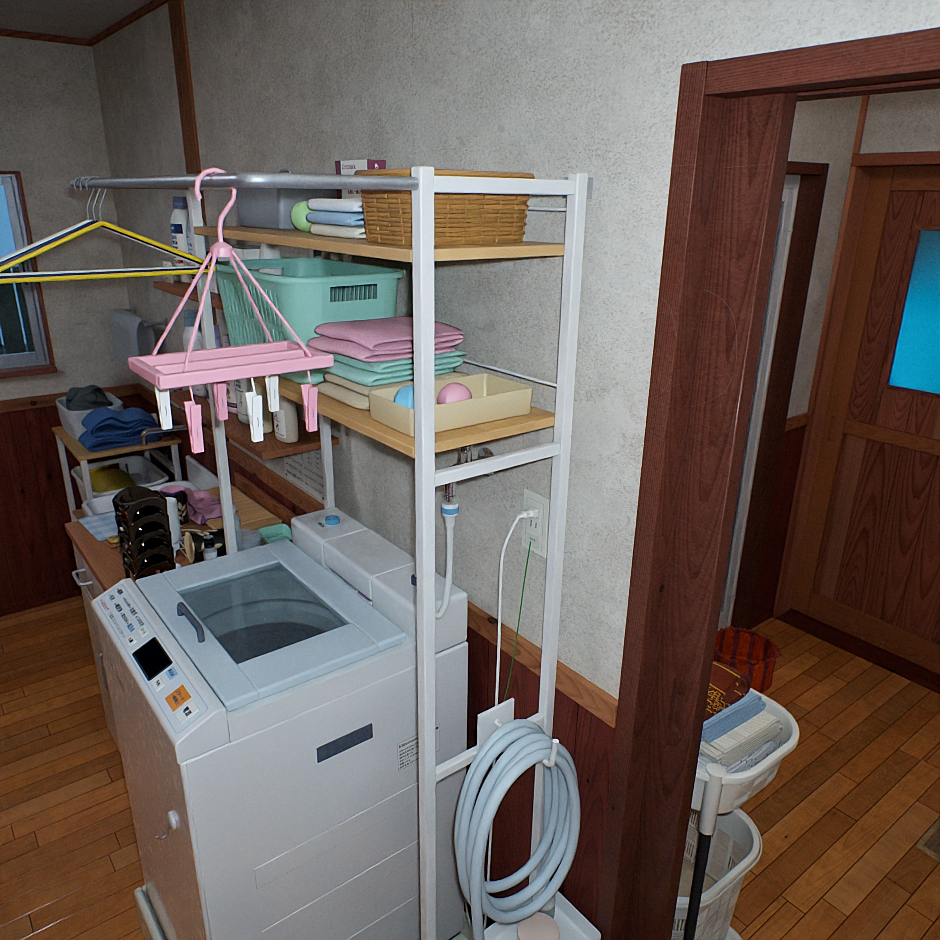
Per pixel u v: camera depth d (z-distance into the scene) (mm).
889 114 2701
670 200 1022
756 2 890
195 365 919
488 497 1519
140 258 3099
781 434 3051
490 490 1508
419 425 1041
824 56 830
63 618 3415
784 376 2971
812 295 2930
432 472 1069
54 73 2978
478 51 1279
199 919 1380
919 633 3117
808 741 2700
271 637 1825
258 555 1778
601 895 1467
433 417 1042
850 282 3038
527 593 1481
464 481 1574
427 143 1440
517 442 1410
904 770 2568
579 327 1224
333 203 1202
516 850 1697
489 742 1270
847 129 2751
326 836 1473
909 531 3064
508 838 1714
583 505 1303
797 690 2981
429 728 1220
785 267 2870
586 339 1217
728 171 1009
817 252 2864
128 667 1411
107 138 3121
